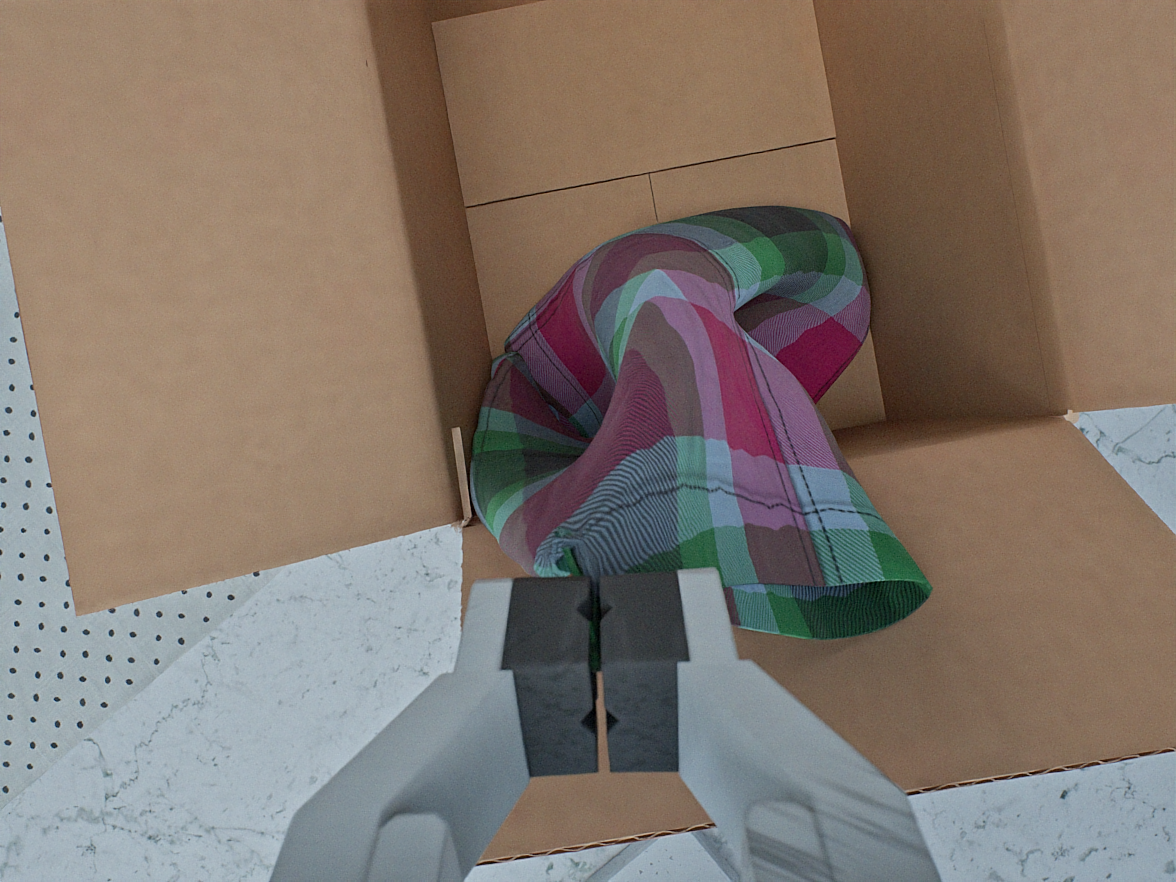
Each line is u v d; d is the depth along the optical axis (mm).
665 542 124
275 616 415
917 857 57
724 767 75
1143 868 405
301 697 415
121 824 418
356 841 61
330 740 415
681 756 84
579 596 88
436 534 412
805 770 64
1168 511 403
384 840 61
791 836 59
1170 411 402
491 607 87
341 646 414
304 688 415
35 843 420
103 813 418
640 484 122
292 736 415
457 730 71
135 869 418
